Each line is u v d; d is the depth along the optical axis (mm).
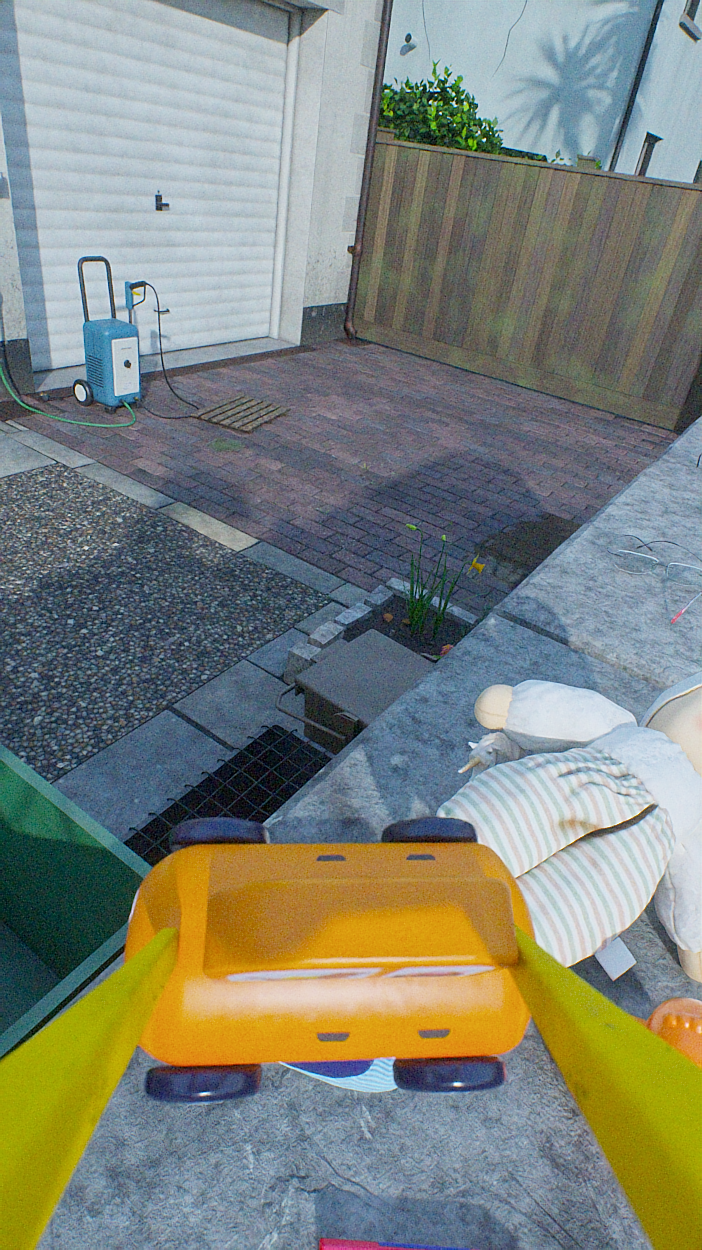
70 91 3793
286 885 132
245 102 4750
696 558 1034
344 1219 338
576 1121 386
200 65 4360
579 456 4368
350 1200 344
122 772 1768
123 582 2501
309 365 5331
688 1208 71
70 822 621
